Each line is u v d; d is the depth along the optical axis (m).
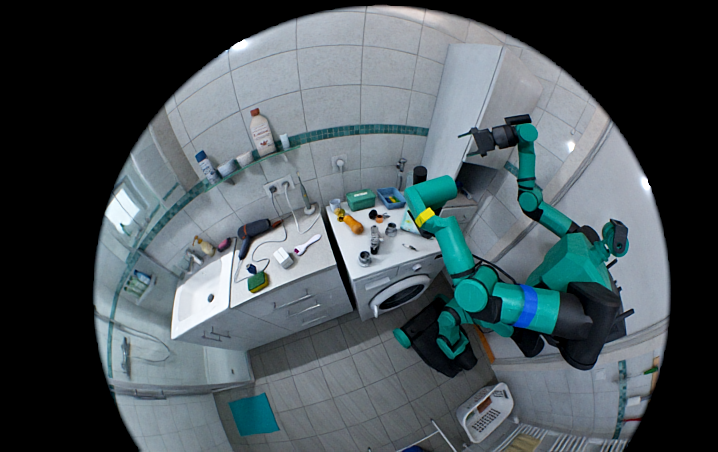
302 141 0.430
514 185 0.571
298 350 1.230
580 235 0.195
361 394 1.135
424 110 0.432
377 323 1.390
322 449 0.883
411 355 1.296
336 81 0.226
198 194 0.315
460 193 0.895
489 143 0.306
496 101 0.200
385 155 0.657
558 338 0.193
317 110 0.325
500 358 1.229
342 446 0.920
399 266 0.673
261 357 1.154
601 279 0.118
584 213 0.286
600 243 0.121
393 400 1.131
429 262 0.765
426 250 0.687
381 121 0.463
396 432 1.010
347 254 0.645
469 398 1.138
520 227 0.661
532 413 0.749
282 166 0.491
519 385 0.925
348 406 1.083
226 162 0.281
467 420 1.048
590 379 0.299
